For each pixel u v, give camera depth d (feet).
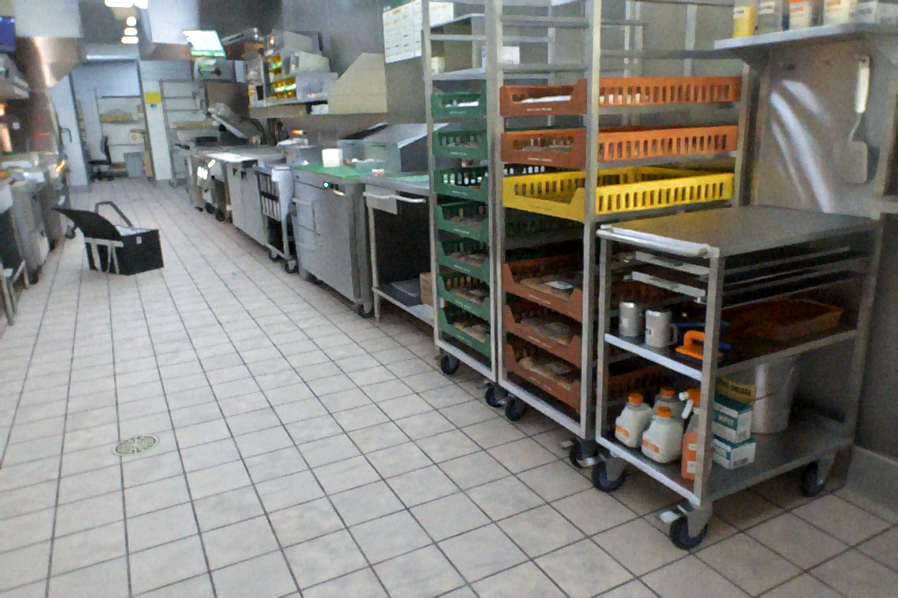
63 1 20.061
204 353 12.051
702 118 8.187
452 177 11.539
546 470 7.719
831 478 7.312
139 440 8.820
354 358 11.523
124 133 54.123
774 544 6.283
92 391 10.514
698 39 8.062
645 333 6.727
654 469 6.423
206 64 22.139
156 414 9.593
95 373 11.274
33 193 18.246
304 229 15.926
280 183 17.161
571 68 8.174
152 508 7.251
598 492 7.239
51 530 6.922
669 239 5.778
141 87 42.258
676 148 7.498
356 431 8.849
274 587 5.956
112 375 11.159
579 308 7.136
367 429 8.893
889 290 6.497
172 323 13.931
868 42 6.136
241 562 6.313
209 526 6.890
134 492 7.580
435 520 6.849
